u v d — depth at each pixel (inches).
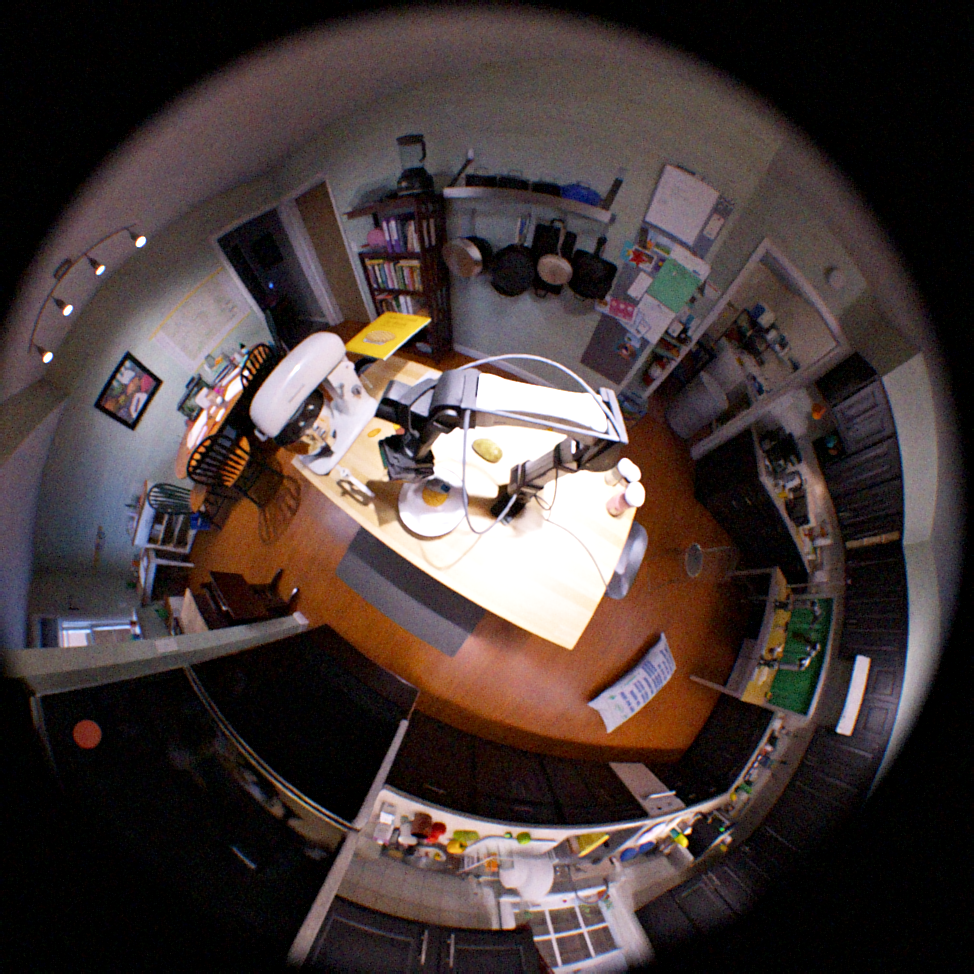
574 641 23.10
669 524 62.77
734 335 54.79
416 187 17.07
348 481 28.67
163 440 34.95
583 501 27.88
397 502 25.52
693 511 63.87
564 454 15.94
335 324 93.47
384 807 11.97
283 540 61.70
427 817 11.85
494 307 55.15
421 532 24.77
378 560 60.18
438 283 50.63
